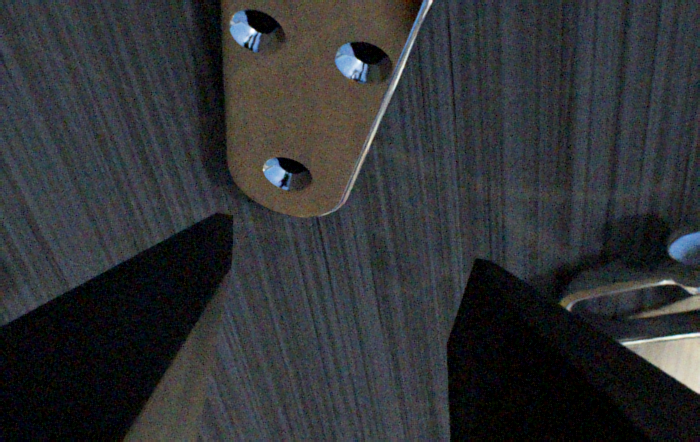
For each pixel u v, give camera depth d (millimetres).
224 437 349
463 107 215
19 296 313
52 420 56
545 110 210
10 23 229
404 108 219
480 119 216
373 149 230
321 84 211
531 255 244
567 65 201
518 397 88
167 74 229
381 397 306
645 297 245
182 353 70
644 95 202
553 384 82
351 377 302
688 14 186
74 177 264
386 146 229
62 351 64
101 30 224
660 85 199
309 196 237
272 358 305
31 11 224
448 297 263
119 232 277
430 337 278
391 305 272
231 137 229
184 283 81
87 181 264
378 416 315
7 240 293
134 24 220
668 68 196
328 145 223
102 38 225
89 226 278
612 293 234
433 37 203
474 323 102
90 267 293
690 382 265
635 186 220
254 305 287
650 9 187
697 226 214
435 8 198
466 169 228
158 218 268
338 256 262
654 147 211
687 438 70
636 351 261
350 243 257
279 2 198
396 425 316
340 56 205
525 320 89
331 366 301
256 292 282
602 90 203
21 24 228
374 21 195
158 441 70
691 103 200
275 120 221
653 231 228
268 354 304
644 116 205
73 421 56
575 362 81
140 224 272
